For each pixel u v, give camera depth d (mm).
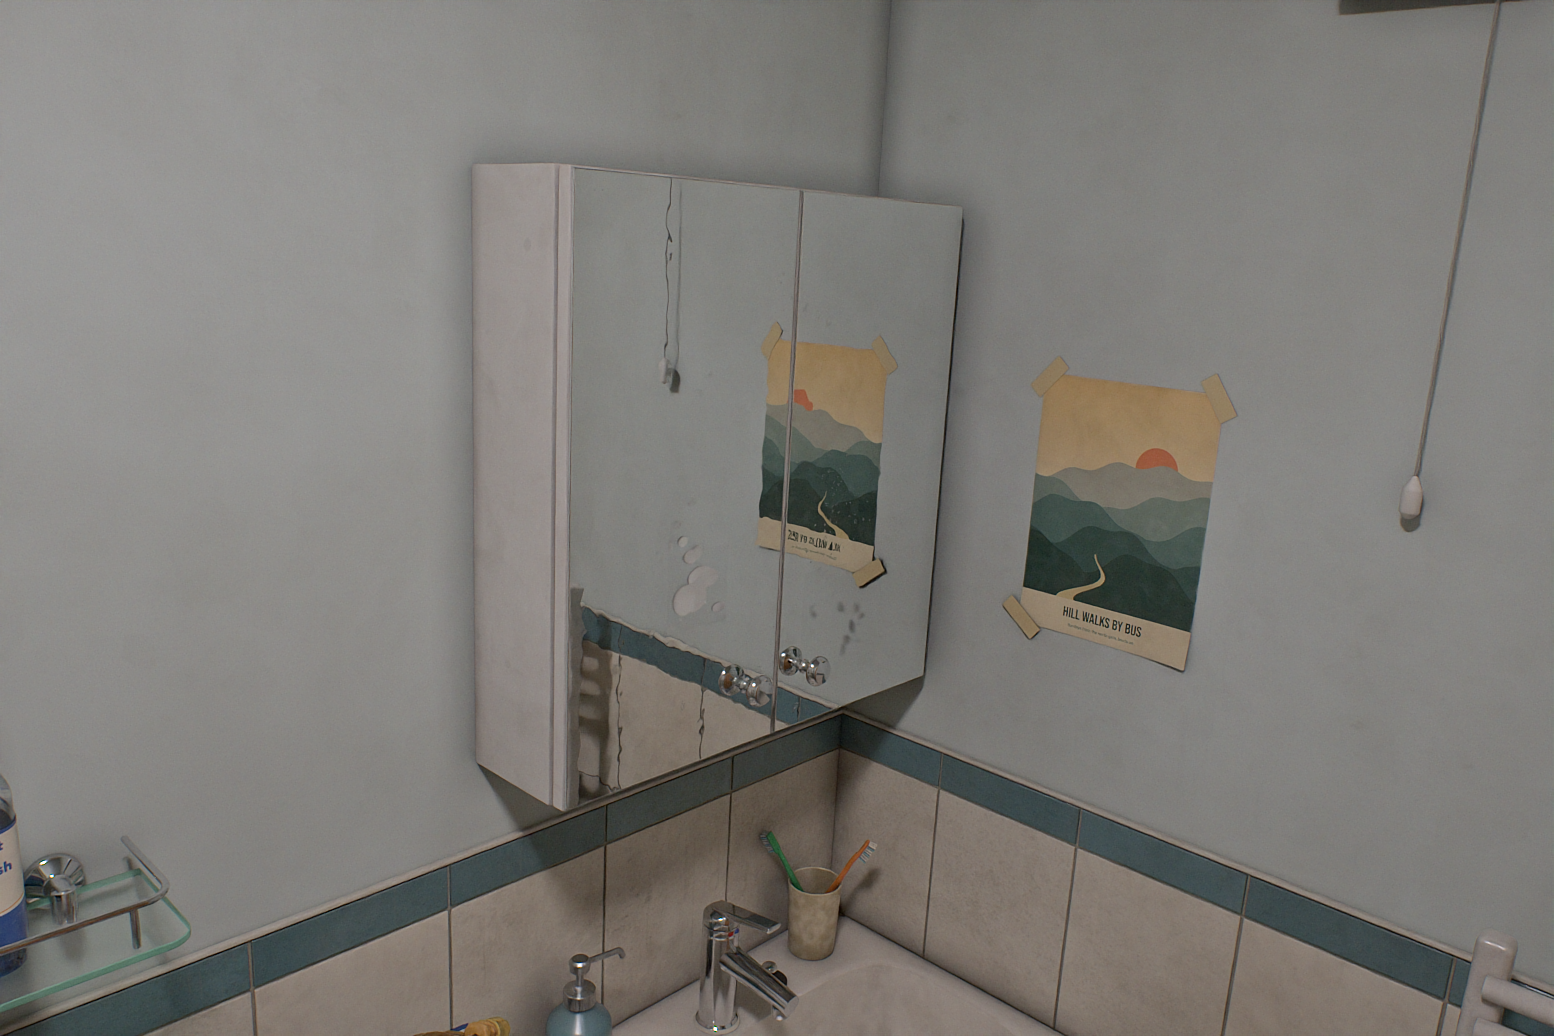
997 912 1470
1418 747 1106
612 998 1383
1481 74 1000
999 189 1340
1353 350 1101
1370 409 1097
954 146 1374
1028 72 1296
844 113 1386
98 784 913
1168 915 1306
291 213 938
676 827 1407
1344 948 1174
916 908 1563
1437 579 1076
